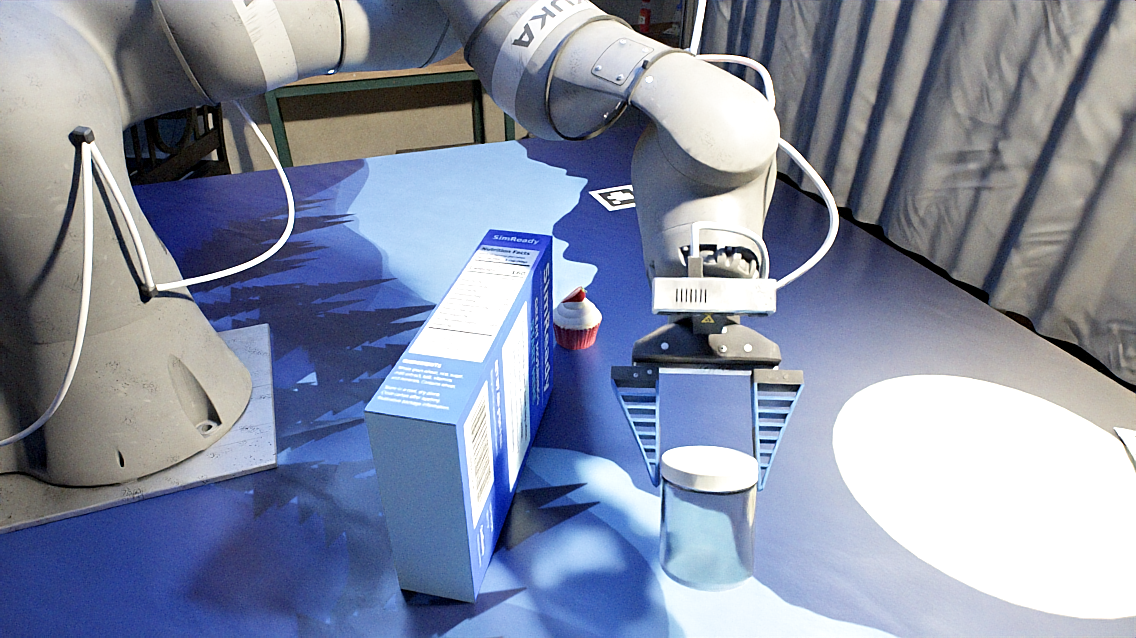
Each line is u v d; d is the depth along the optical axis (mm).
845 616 606
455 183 1405
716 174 565
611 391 860
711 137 560
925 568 648
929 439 792
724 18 1538
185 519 689
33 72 539
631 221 1264
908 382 879
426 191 1371
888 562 653
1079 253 899
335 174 1440
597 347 937
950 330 977
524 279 668
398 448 522
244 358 895
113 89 623
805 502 713
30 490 706
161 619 599
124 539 668
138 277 669
